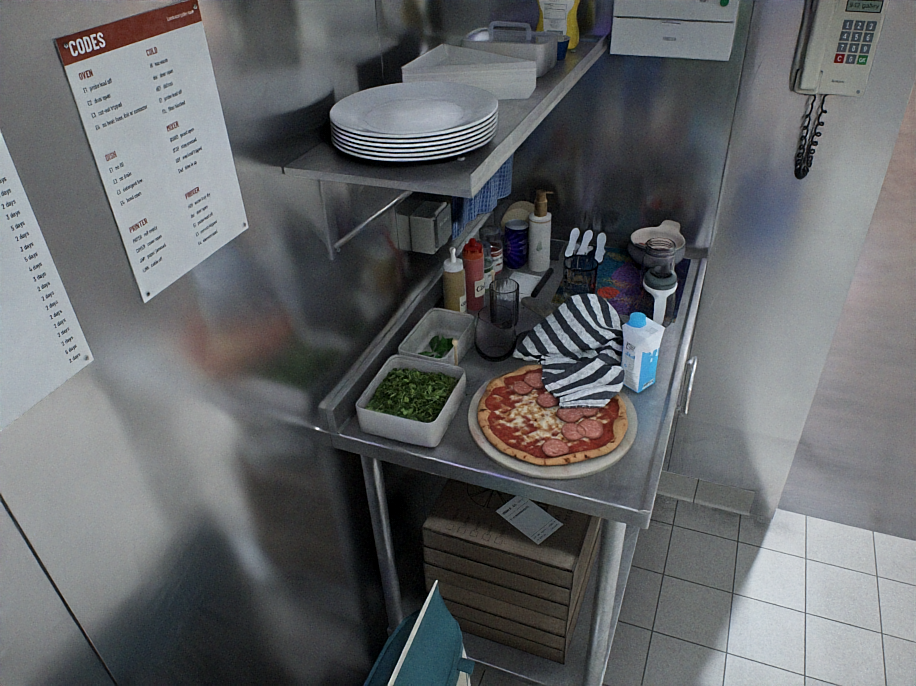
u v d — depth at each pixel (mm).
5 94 624
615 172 1807
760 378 1985
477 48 1384
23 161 654
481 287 1627
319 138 1116
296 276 1129
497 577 1550
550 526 1540
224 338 987
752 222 1748
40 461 734
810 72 1440
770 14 1483
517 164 1895
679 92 1641
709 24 1485
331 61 1105
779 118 1591
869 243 3725
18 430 703
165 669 996
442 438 1309
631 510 1155
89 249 744
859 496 2311
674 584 2070
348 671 1640
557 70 1421
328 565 1436
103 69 714
